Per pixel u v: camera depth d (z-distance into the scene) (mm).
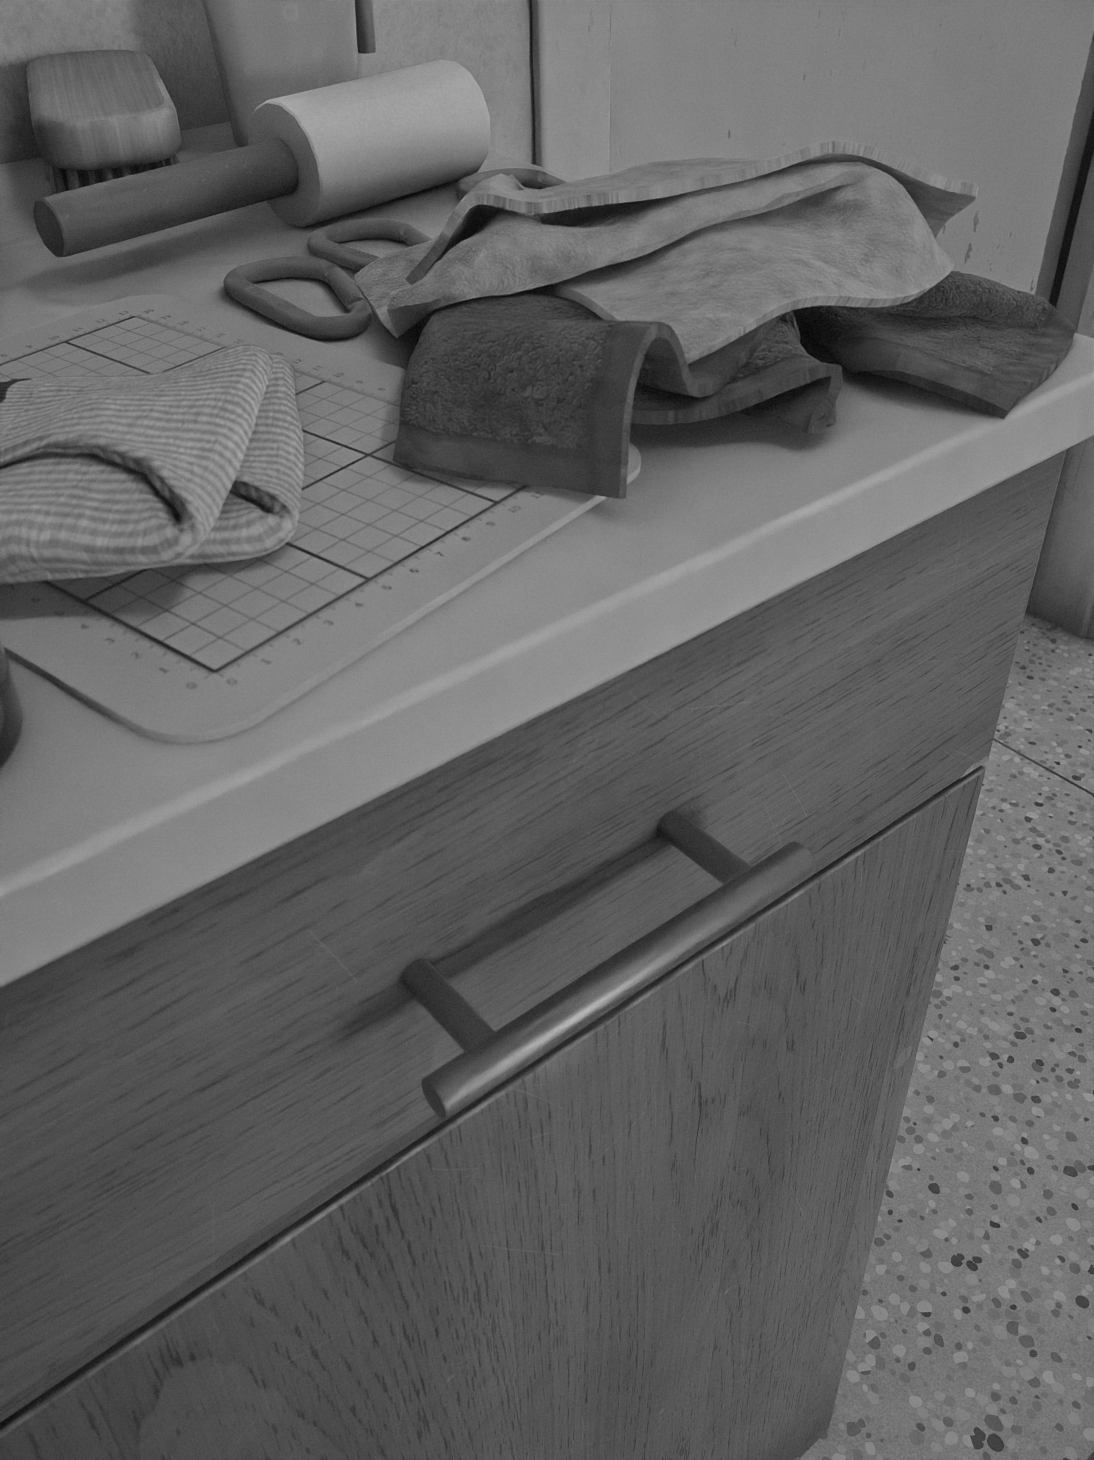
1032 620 1836
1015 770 1578
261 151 531
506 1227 464
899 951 575
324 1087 356
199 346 448
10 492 316
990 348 421
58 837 254
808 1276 717
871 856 510
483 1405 524
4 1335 322
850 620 414
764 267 395
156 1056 309
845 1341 830
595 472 345
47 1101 293
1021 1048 1253
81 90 578
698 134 1900
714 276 398
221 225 565
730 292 389
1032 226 1567
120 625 309
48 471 326
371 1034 358
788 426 391
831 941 524
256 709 281
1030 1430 980
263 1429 423
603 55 840
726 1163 566
